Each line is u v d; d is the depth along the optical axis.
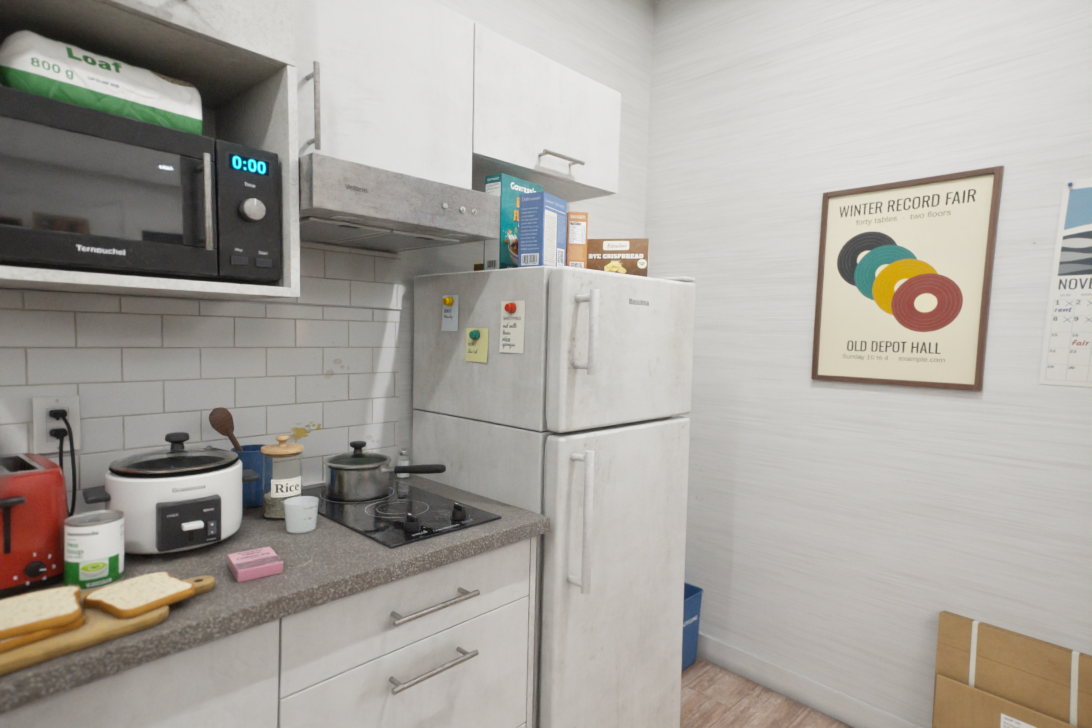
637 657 1.706
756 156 2.333
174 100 1.139
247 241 1.171
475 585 1.318
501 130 1.640
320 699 1.082
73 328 1.289
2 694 0.761
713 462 2.496
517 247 1.689
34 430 1.244
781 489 2.305
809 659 2.261
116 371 1.343
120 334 1.344
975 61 1.876
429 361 1.774
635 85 2.575
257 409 1.554
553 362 1.430
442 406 1.737
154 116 1.118
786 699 2.295
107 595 0.921
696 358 2.534
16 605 0.866
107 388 1.335
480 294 1.606
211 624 0.912
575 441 1.459
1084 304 1.723
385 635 1.166
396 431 1.847
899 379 2.016
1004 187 1.832
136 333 1.364
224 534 1.198
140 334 1.369
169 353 1.410
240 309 1.510
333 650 1.092
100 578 1.007
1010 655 1.817
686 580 2.603
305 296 1.622
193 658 0.932
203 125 1.441
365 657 1.139
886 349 2.039
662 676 1.804
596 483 1.527
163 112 1.127
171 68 1.229
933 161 1.947
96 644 0.839
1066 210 1.744
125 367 1.354
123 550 1.044
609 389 1.540
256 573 1.049
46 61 1.011
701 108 2.485
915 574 2.016
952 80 1.913
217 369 1.483
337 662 1.099
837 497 2.169
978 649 1.864
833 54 2.140
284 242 1.225
